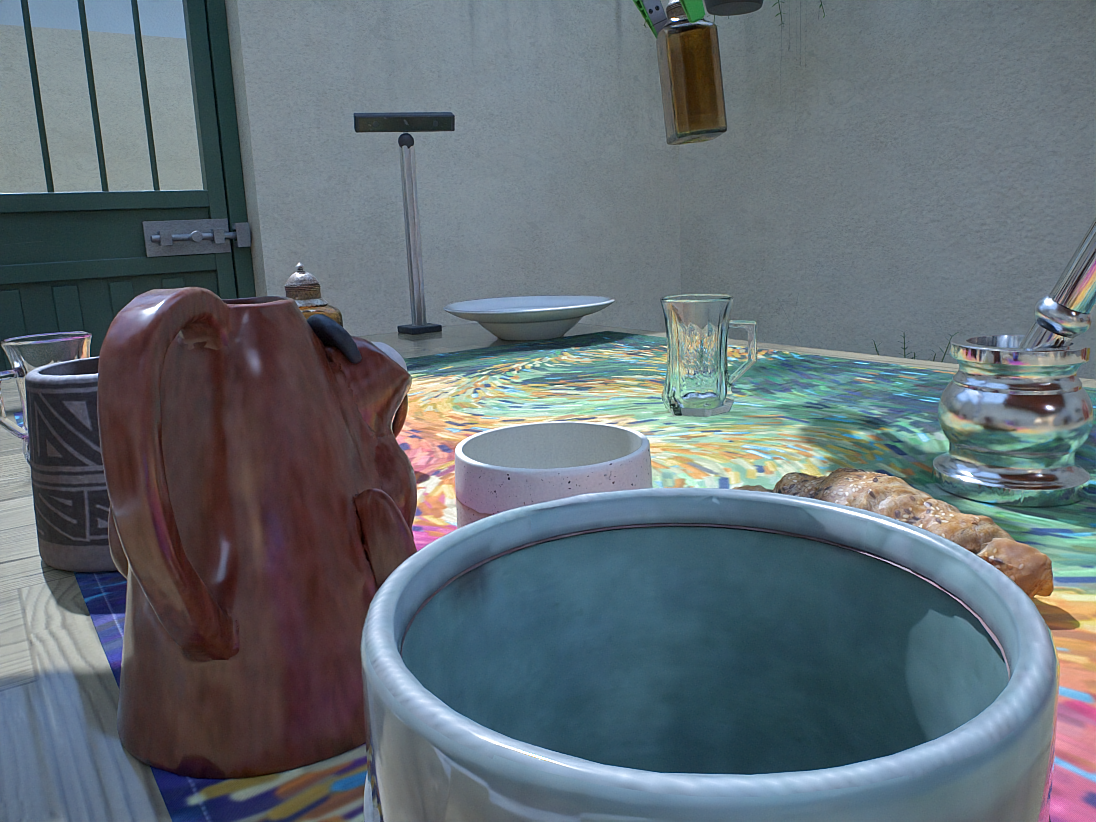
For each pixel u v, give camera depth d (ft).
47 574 1.458
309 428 0.921
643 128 7.554
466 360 3.708
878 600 0.376
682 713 0.453
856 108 6.355
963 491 1.641
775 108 6.936
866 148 6.345
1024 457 1.580
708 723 0.452
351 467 0.972
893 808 0.199
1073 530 1.452
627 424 2.385
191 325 0.858
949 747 0.209
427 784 0.237
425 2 6.083
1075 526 1.470
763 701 0.436
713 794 0.198
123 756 0.923
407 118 4.602
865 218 6.451
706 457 2.016
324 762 0.898
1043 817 0.243
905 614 0.363
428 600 0.349
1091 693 0.957
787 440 2.138
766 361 3.348
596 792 0.204
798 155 6.837
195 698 0.876
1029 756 0.223
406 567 0.341
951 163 5.846
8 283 4.951
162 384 0.895
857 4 6.200
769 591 0.418
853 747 0.407
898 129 6.116
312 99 5.683
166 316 0.758
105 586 1.391
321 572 0.914
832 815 0.196
